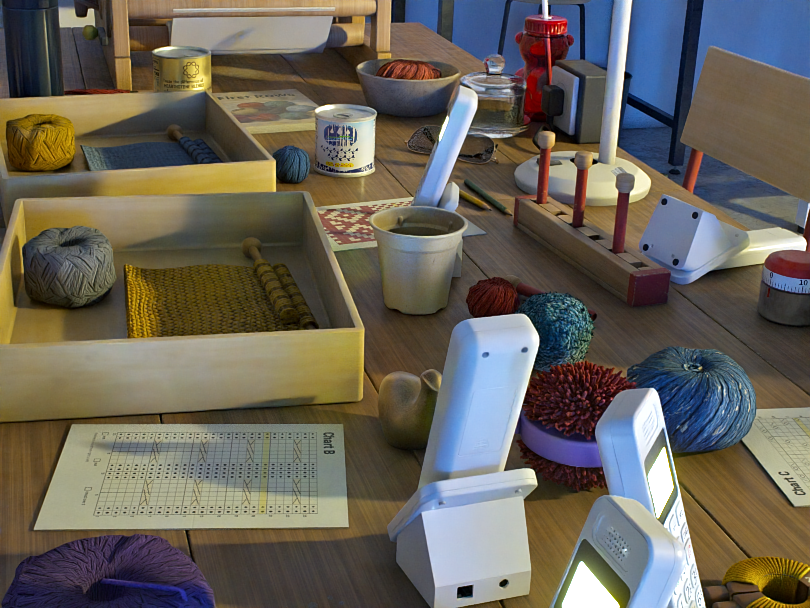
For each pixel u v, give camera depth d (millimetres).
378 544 837
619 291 1257
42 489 885
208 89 1774
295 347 994
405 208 1235
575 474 891
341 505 878
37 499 873
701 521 878
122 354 967
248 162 1422
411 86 1874
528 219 1423
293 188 1557
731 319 1219
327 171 1612
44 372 961
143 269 1231
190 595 662
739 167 2013
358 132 1591
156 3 1959
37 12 1659
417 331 1165
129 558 691
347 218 1454
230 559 814
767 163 1953
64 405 974
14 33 1668
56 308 1165
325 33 2092
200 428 974
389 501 887
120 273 1252
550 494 904
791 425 1015
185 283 1198
